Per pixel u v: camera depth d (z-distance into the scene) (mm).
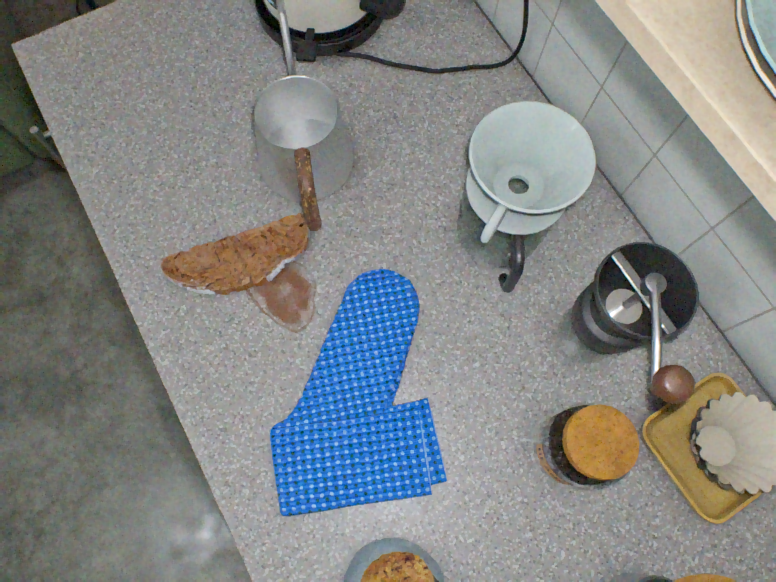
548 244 743
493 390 688
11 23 1644
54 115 791
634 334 533
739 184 579
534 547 638
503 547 637
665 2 321
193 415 676
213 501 1497
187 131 786
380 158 776
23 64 814
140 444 1537
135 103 798
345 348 691
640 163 697
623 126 693
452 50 828
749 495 641
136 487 1505
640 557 636
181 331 705
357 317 702
